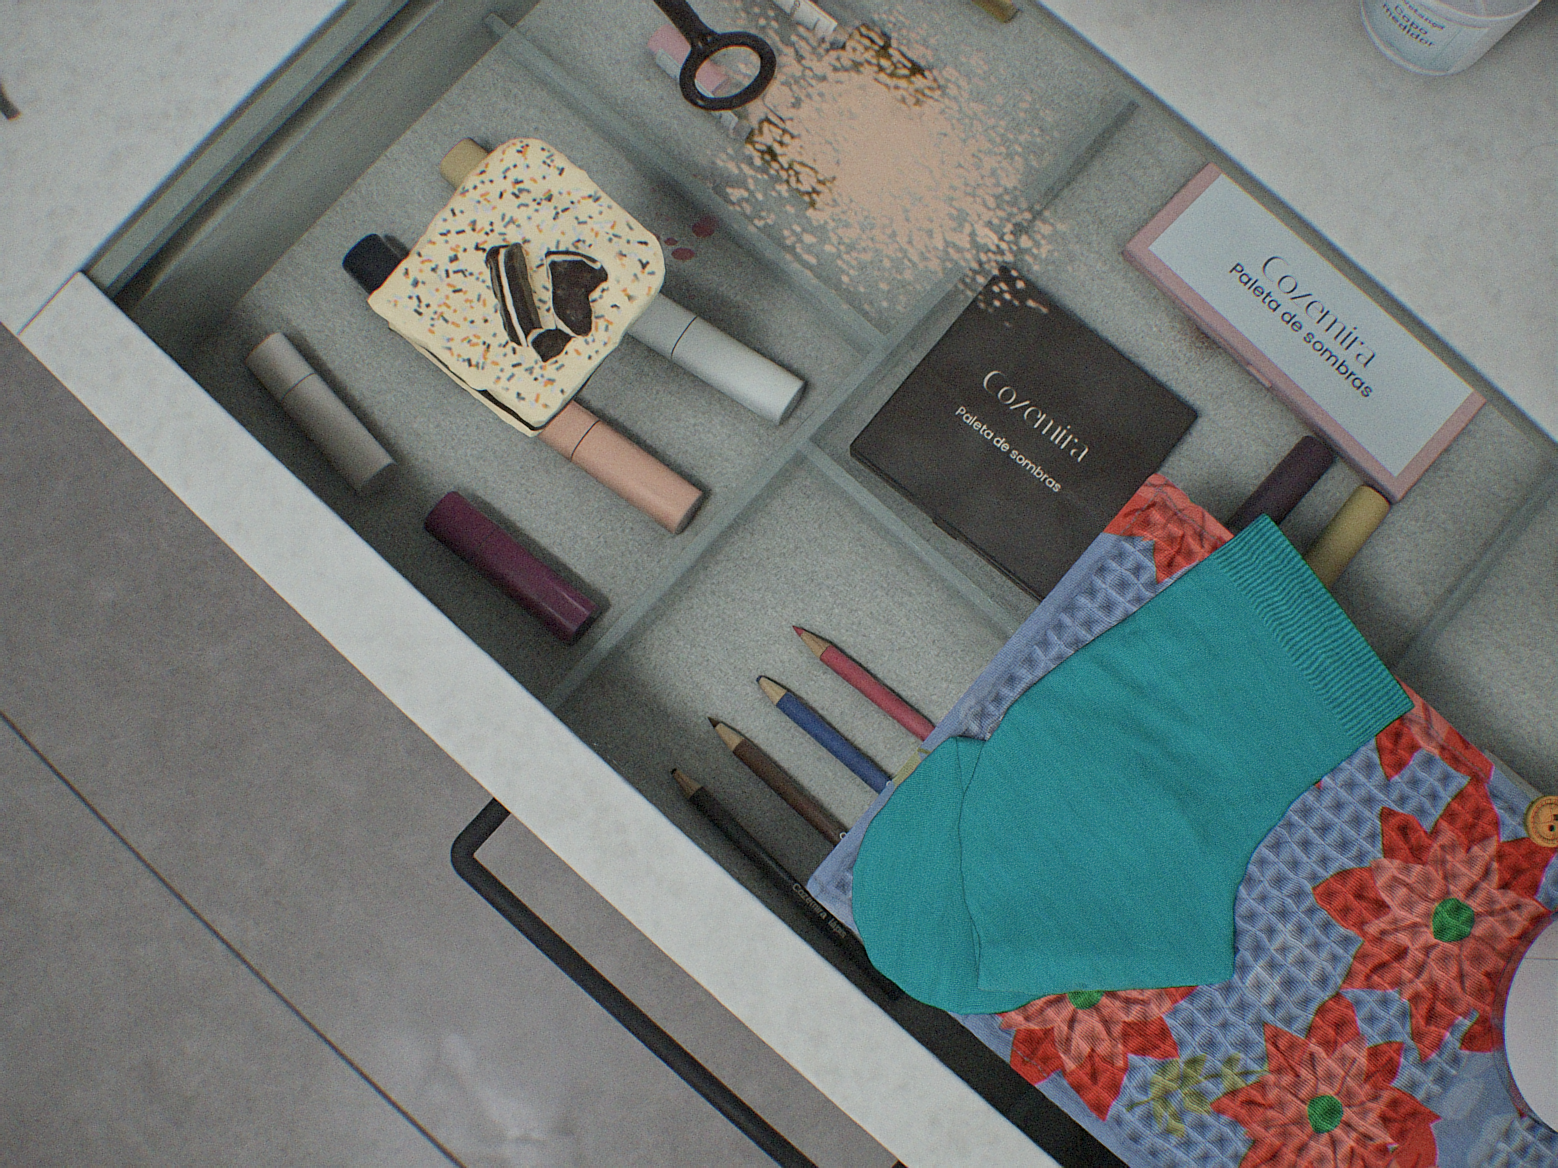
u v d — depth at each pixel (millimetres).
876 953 642
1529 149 688
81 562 1441
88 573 1440
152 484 1449
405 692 660
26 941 1398
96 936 1399
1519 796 651
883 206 684
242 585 1438
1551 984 584
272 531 669
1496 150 688
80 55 696
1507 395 675
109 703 1425
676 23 689
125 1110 1380
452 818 1412
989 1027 640
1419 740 654
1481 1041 638
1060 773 641
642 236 641
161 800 1414
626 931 1399
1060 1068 638
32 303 682
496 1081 1384
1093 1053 639
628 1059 1386
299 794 1415
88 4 700
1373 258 682
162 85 694
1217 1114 635
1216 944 637
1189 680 655
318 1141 1377
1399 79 692
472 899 1403
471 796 1414
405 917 1401
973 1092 640
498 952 1397
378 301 639
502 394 635
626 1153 1376
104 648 1431
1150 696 654
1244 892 646
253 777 1416
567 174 644
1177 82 692
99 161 690
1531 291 680
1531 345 677
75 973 1395
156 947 1398
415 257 641
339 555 667
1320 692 654
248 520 669
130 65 696
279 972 1395
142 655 1430
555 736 658
